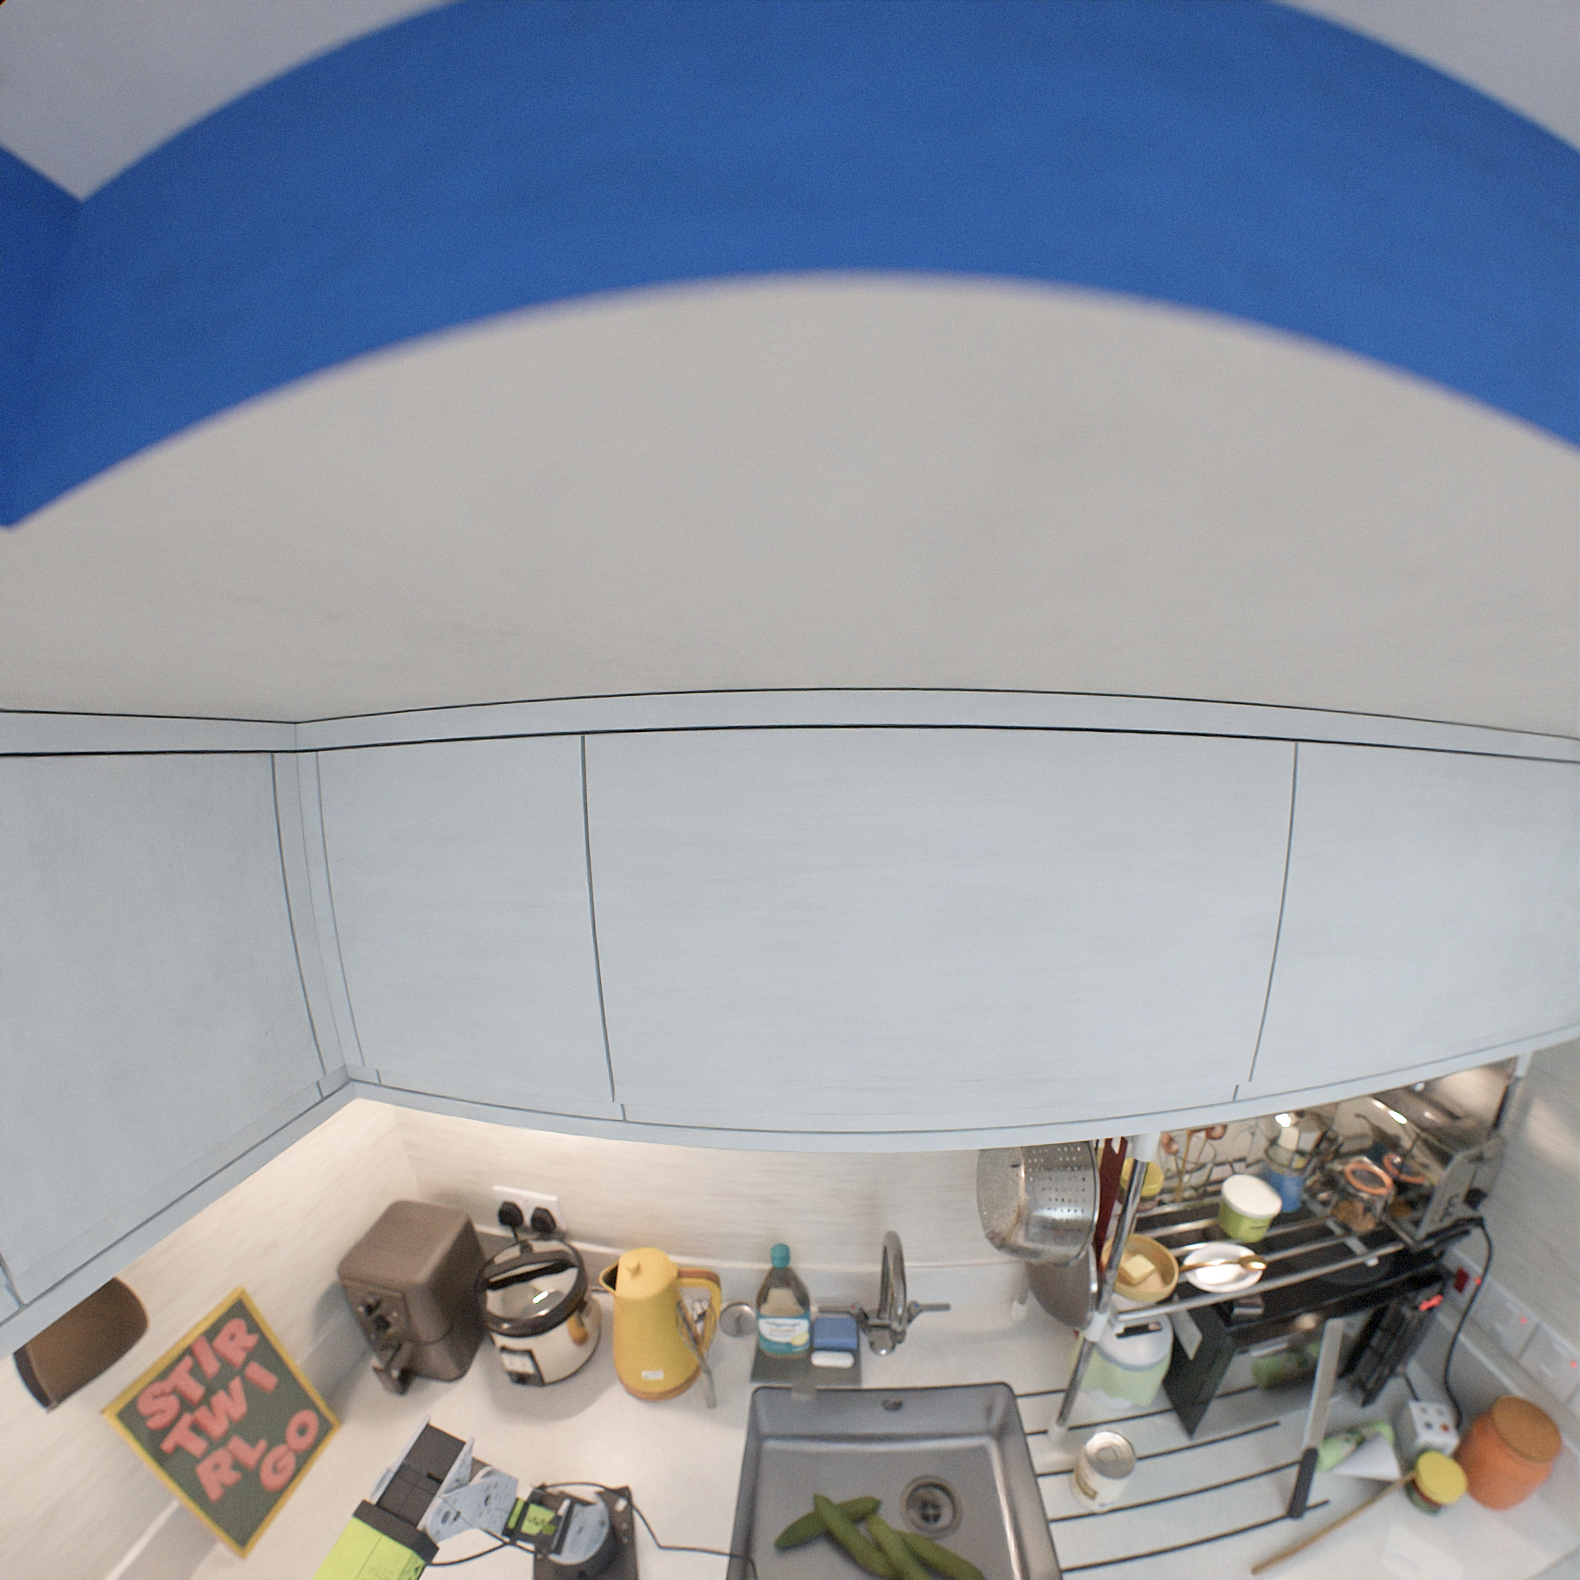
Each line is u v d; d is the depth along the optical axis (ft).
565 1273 2.442
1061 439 0.265
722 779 1.356
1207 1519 1.429
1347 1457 1.418
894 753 1.336
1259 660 0.781
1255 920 1.363
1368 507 0.271
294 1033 1.324
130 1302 1.048
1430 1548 0.962
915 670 1.073
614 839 1.383
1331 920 1.356
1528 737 1.252
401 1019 1.479
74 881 0.734
